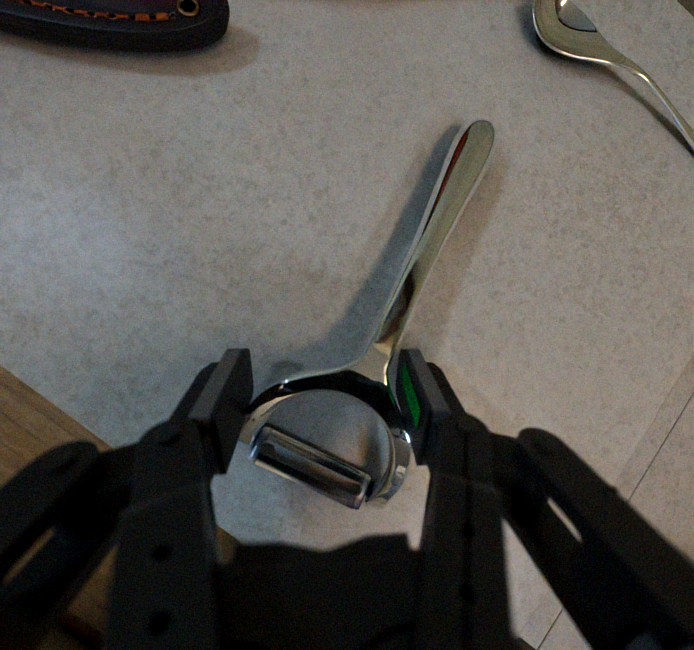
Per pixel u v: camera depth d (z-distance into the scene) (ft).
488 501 0.185
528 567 0.454
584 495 0.212
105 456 0.232
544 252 0.486
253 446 0.402
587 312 0.490
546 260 0.486
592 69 0.516
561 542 0.244
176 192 0.422
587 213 0.500
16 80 0.405
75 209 0.405
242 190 0.434
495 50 0.496
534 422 0.468
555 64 0.508
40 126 0.406
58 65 0.413
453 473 0.220
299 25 0.457
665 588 0.165
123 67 0.423
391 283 0.453
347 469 0.419
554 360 0.478
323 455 0.418
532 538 0.246
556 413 0.473
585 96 0.512
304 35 0.458
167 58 0.431
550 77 0.505
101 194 0.410
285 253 0.436
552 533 0.250
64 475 0.199
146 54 0.428
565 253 0.491
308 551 0.175
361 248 0.450
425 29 0.482
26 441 2.669
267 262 0.432
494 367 0.465
